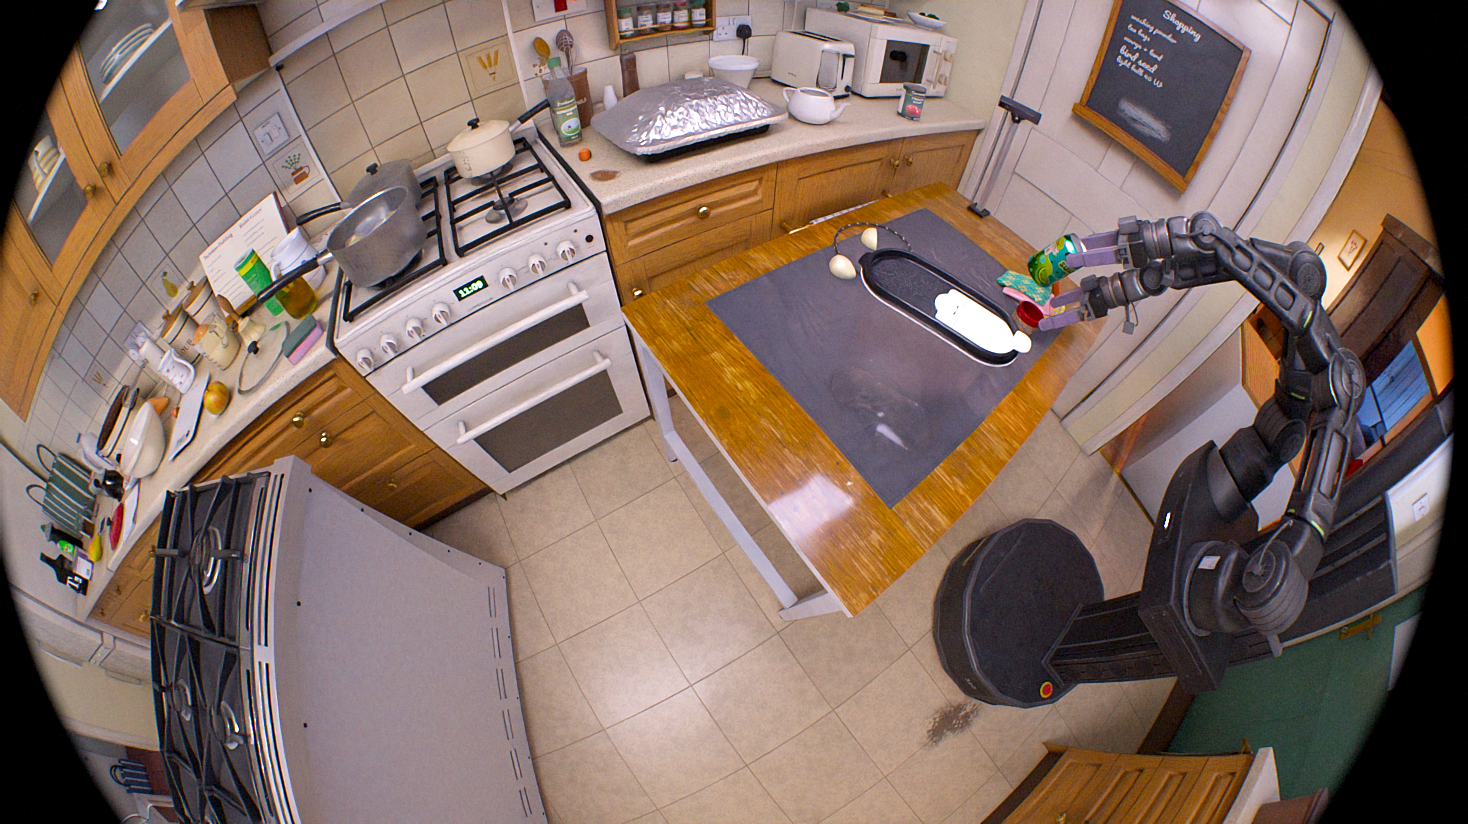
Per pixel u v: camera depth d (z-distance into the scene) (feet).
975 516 4.233
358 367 2.114
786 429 2.220
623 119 2.548
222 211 1.627
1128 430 4.743
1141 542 3.769
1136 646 1.665
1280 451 0.871
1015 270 3.016
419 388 2.559
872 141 3.181
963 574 3.333
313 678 1.082
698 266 3.437
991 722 2.942
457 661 2.423
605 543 4.171
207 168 1.272
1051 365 2.461
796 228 3.458
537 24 2.461
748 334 2.567
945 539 4.114
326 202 2.423
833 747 3.016
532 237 2.316
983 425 2.214
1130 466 4.153
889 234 3.170
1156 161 2.097
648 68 3.363
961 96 3.874
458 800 1.588
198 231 1.505
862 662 3.476
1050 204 3.694
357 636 1.537
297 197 2.175
